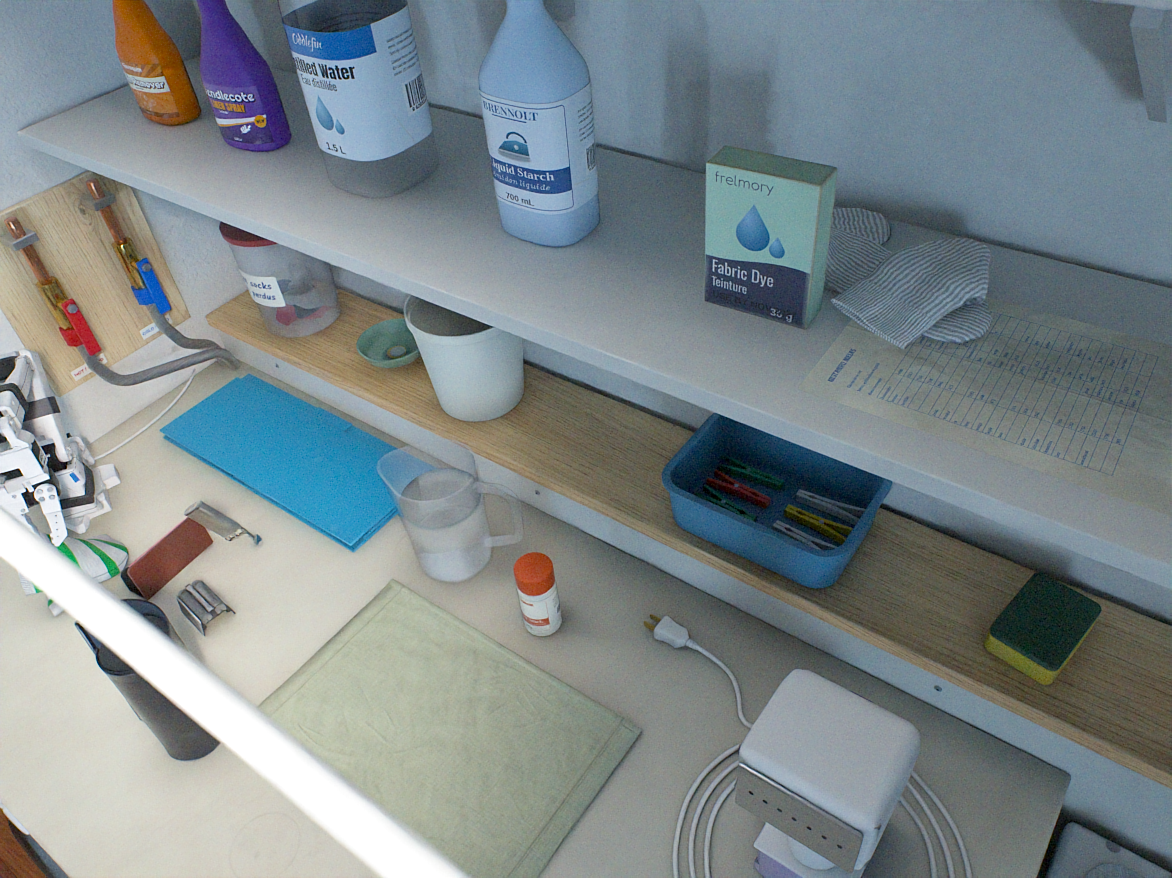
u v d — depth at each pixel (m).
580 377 1.200
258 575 1.101
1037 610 0.847
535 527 1.122
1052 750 0.840
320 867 0.835
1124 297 0.674
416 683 0.964
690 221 0.806
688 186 0.853
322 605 1.059
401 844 0.072
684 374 0.649
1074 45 0.630
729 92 0.813
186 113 1.055
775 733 0.613
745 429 1.032
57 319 1.183
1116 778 0.811
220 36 0.912
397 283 0.788
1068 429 0.577
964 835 0.810
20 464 0.975
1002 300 0.683
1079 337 0.643
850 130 0.766
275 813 0.877
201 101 1.112
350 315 1.359
